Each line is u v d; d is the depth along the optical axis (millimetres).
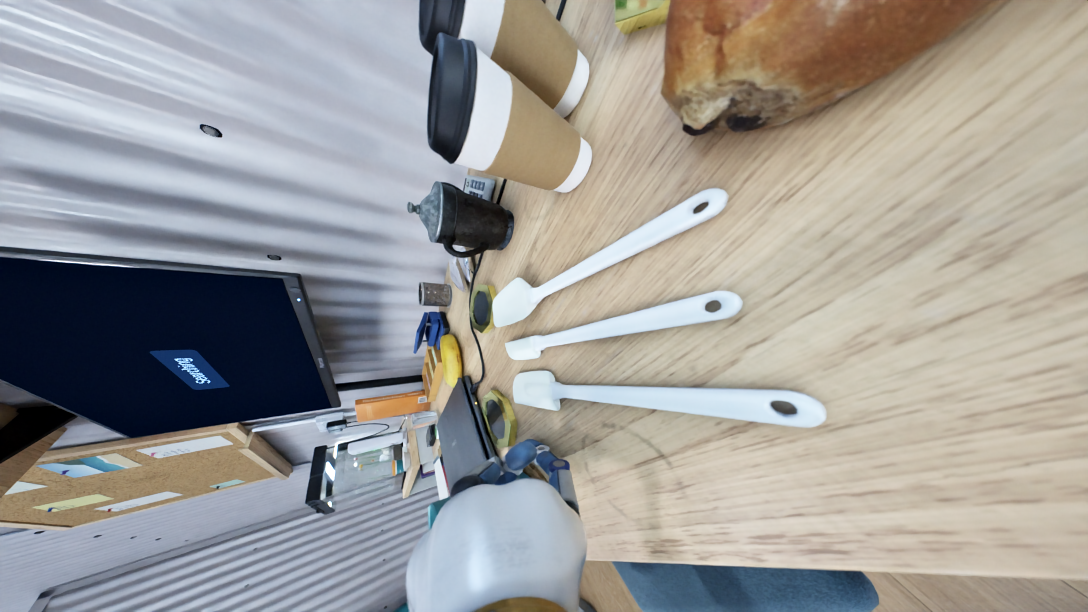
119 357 344
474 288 411
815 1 61
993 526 66
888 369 78
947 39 69
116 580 1381
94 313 293
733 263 112
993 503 66
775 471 102
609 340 173
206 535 1539
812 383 92
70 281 262
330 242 462
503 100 129
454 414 462
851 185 83
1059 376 59
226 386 456
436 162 425
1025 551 62
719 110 93
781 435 100
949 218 69
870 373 81
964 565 69
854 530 85
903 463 77
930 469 73
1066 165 57
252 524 1720
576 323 202
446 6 128
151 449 692
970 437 68
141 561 1455
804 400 89
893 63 68
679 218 124
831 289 88
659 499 146
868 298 81
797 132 94
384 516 1993
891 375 78
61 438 579
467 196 253
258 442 848
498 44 145
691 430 129
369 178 409
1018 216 62
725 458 117
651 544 151
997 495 65
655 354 145
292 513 1828
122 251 365
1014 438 63
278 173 355
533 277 255
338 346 672
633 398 150
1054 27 58
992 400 65
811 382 93
